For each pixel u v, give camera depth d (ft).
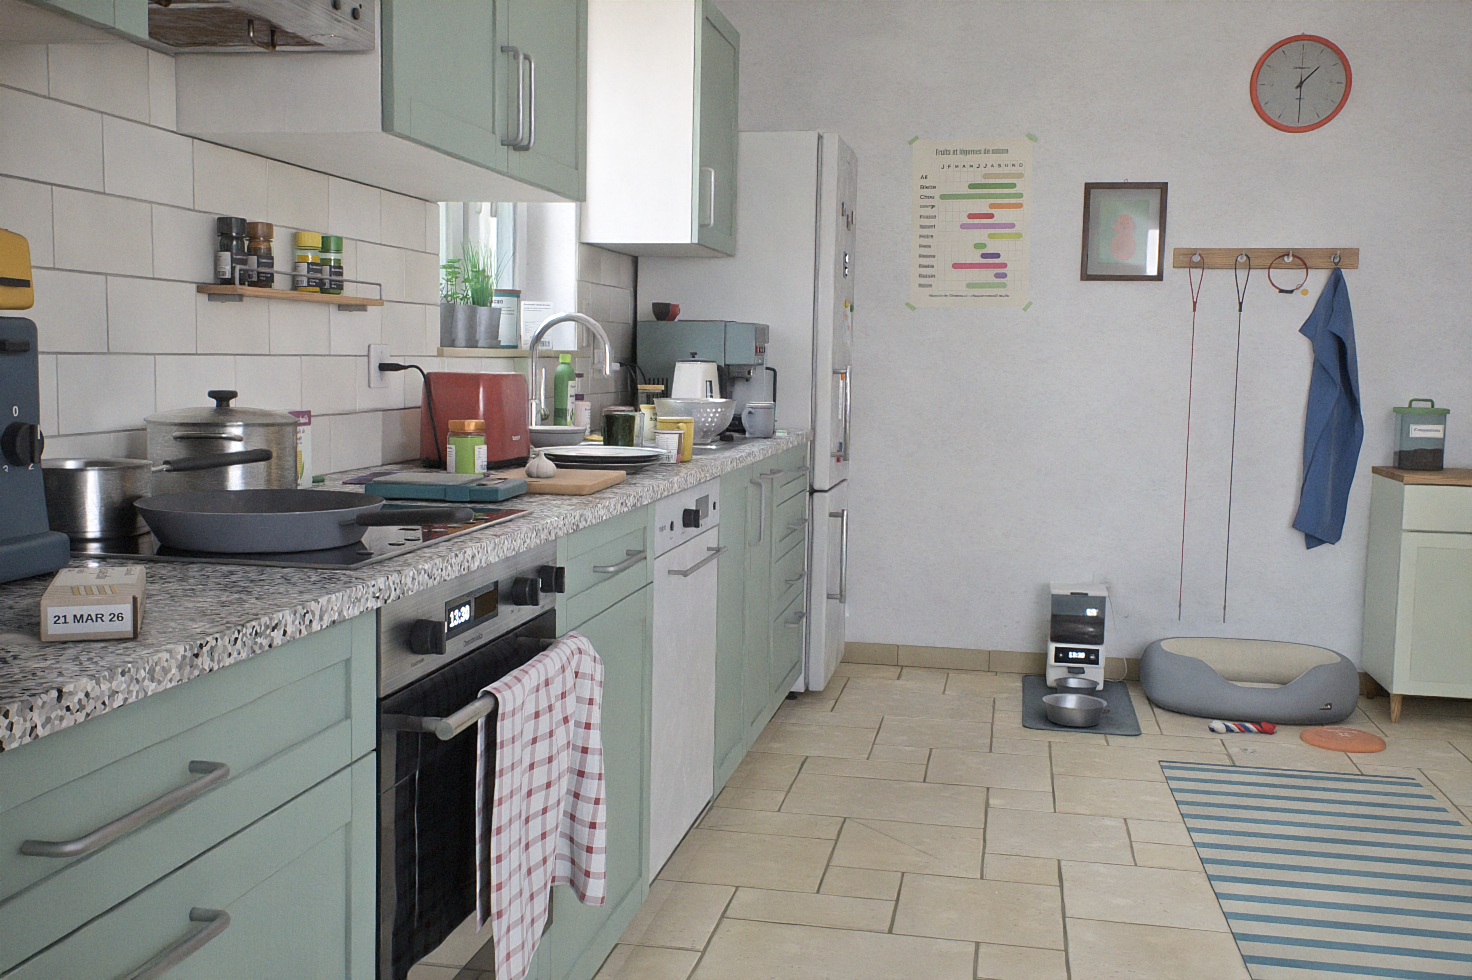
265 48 6.436
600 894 6.675
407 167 8.292
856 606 17.628
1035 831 11.536
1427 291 16.121
